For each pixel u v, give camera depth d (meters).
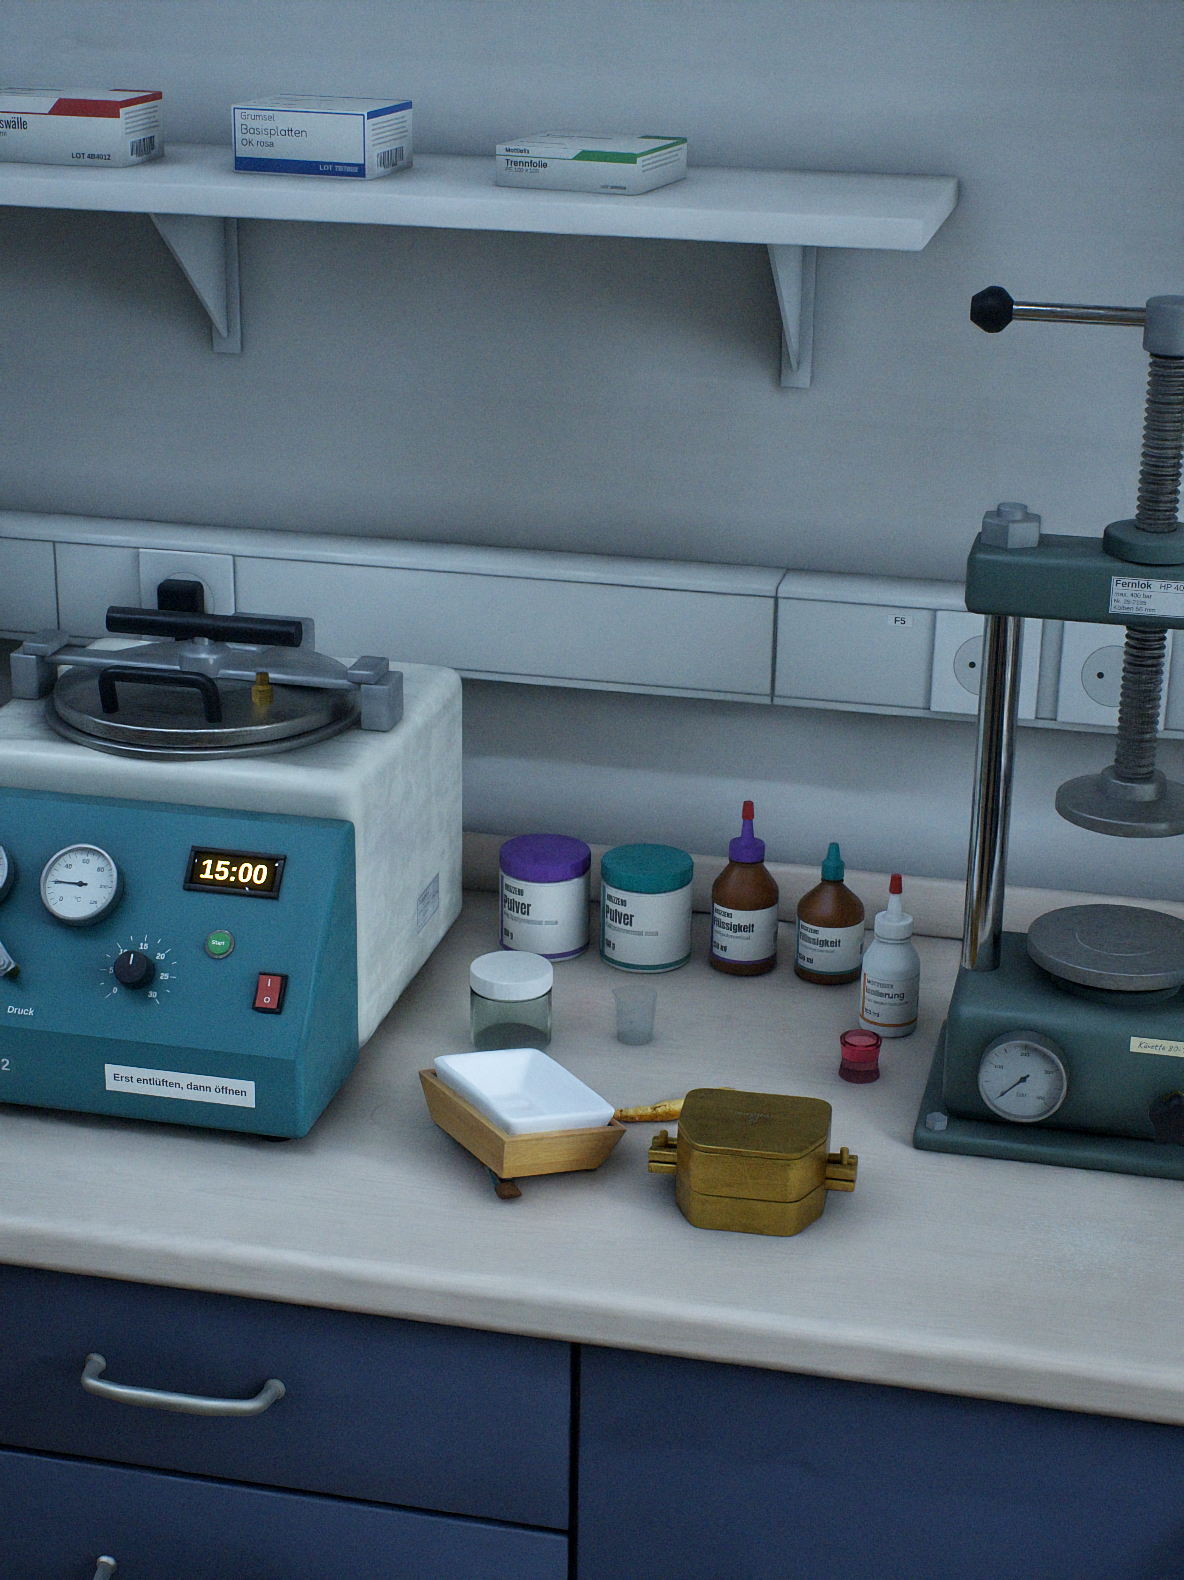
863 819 2.268
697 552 2.223
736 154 2.107
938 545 2.175
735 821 2.295
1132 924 1.935
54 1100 1.900
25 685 2.061
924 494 2.163
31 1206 1.799
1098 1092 1.870
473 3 2.115
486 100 2.138
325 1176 1.845
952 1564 1.726
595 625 2.199
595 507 2.230
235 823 1.910
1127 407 2.104
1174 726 2.116
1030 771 2.220
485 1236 1.770
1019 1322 1.679
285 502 2.292
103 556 2.279
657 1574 1.781
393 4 2.130
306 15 2.148
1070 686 2.119
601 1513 1.775
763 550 2.209
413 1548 1.822
